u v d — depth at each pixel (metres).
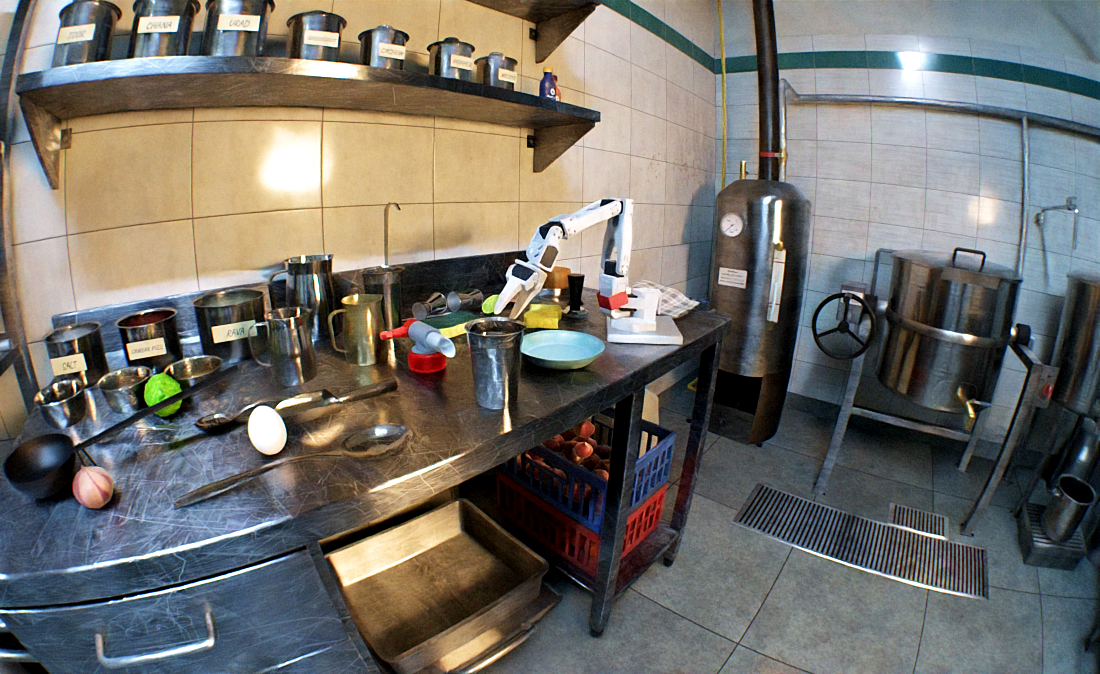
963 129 1.247
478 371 0.513
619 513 0.753
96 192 0.487
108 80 0.338
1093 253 0.760
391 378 0.552
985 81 1.091
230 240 0.724
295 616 0.288
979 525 0.872
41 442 0.210
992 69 1.041
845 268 1.824
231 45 0.488
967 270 0.919
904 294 1.180
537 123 1.155
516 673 0.750
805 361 2.030
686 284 2.194
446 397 0.549
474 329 0.547
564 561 0.978
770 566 1.049
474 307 1.012
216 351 0.575
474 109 0.954
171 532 0.224
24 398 0.343
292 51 0.609
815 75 1.756
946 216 1.396
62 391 0.323
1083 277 0.661
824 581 0.926
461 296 0.954
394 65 0.732
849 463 1.522
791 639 0.750
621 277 0.791
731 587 0.994
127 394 0.368
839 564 0.977
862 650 0.625
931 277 1.047
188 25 0.446
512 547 0.971
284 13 0.693
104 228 0.513
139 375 0.432
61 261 0.443
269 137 0.746
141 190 0.563
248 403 0.472
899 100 1.420
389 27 0.730
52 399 0.302
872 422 1.753
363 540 0.906
